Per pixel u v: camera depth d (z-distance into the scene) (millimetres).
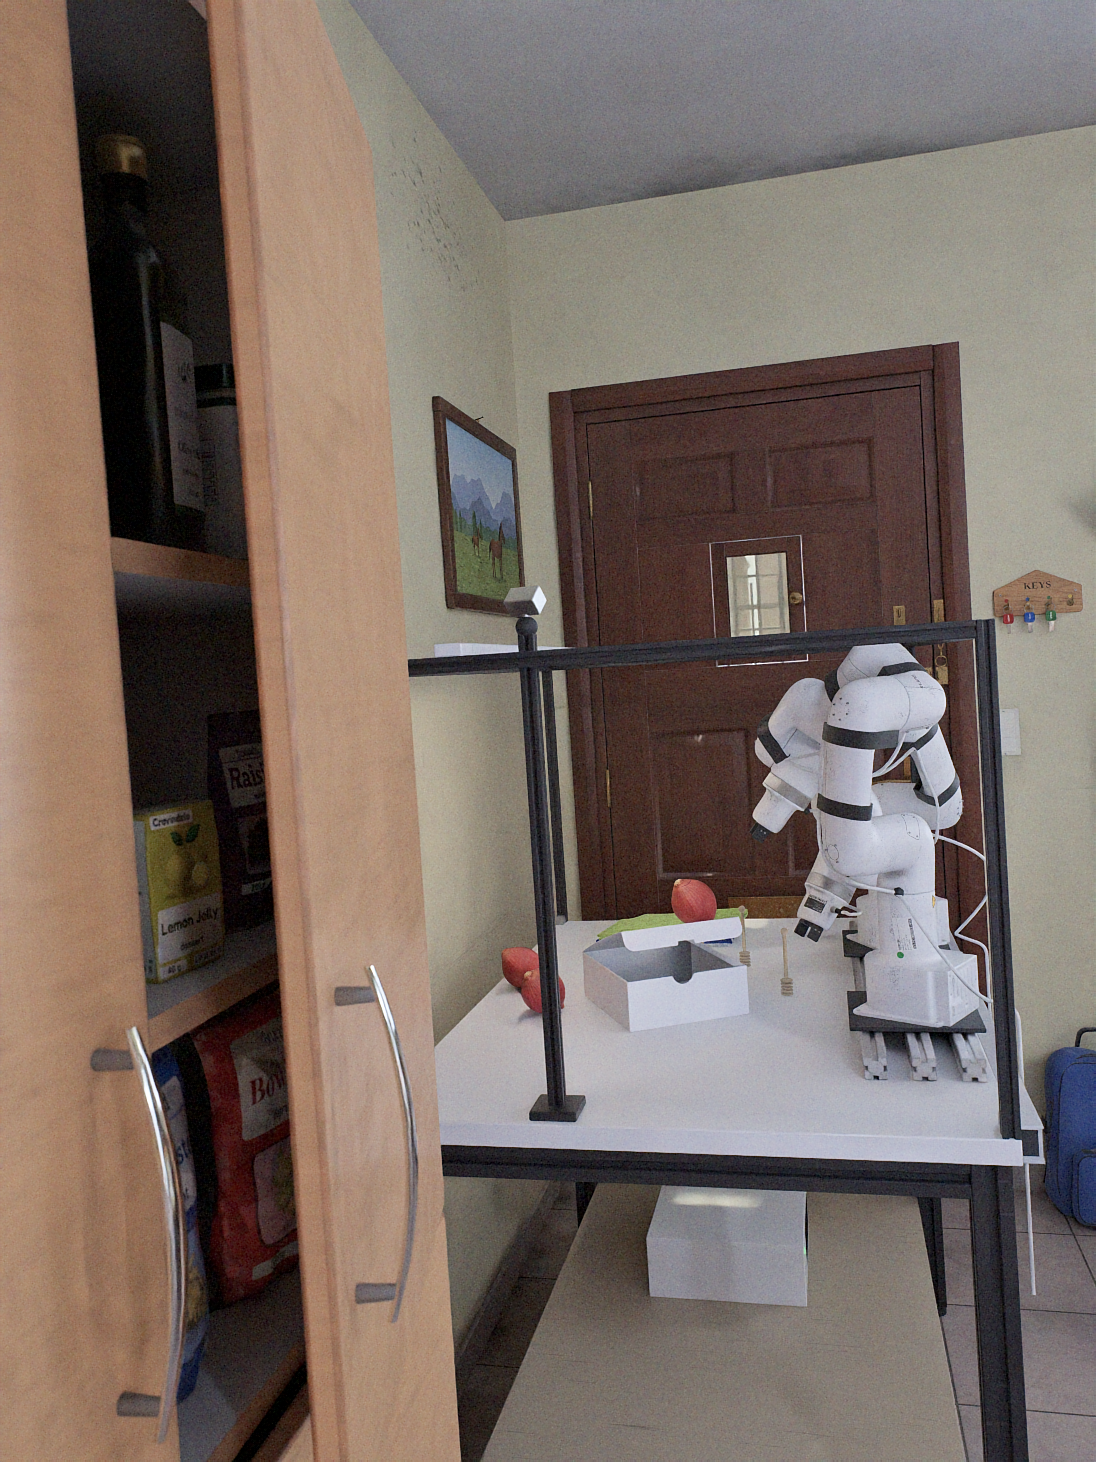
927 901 1610
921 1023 1574
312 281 661
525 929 2880
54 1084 495
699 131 2623
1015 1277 1292
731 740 3008
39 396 510
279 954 559
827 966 2038
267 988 890
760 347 2929
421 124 2413
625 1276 2142
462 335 2622
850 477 2903
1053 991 2849
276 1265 837
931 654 2877
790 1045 1633
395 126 2253
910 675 1584
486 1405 2163
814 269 2889
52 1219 489
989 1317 1301
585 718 3068
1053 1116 2721
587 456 3049
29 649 494
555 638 3090
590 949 1936
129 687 991
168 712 983
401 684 903
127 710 992
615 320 3009
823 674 2939
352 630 714
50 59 531
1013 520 2813
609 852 3091
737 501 2966
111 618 552
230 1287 808
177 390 741
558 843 2527
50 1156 490
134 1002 554
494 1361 2300
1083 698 2798
